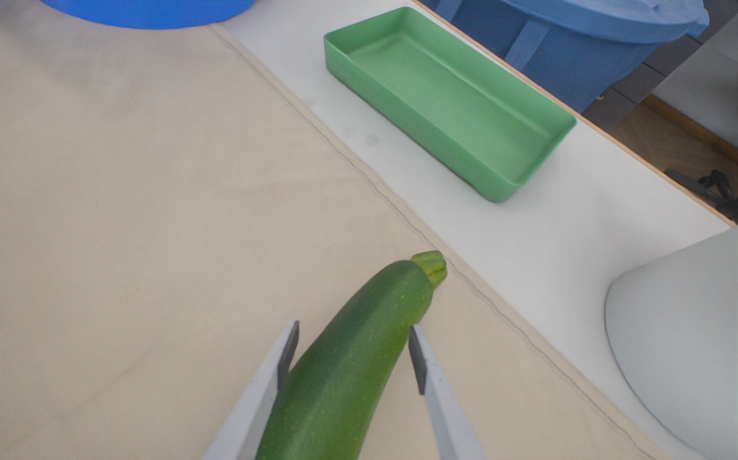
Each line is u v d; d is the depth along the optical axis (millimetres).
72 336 149
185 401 144
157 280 168
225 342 159
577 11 523
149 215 186
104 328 152
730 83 1836
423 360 122
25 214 173
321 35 320
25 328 147
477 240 224
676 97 2033
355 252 199
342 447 114
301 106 259
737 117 1887
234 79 260
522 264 221
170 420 140
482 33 618
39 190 181
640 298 190
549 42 586
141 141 212
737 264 148
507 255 223
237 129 233
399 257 204
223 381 151
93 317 154
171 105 233
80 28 256
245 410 91
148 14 261
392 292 151
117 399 140
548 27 555
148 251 176
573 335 200
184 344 156
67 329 150
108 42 254
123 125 215
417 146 263
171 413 141
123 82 235
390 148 255
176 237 183
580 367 190
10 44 233
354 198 220
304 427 111
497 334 190
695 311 158
